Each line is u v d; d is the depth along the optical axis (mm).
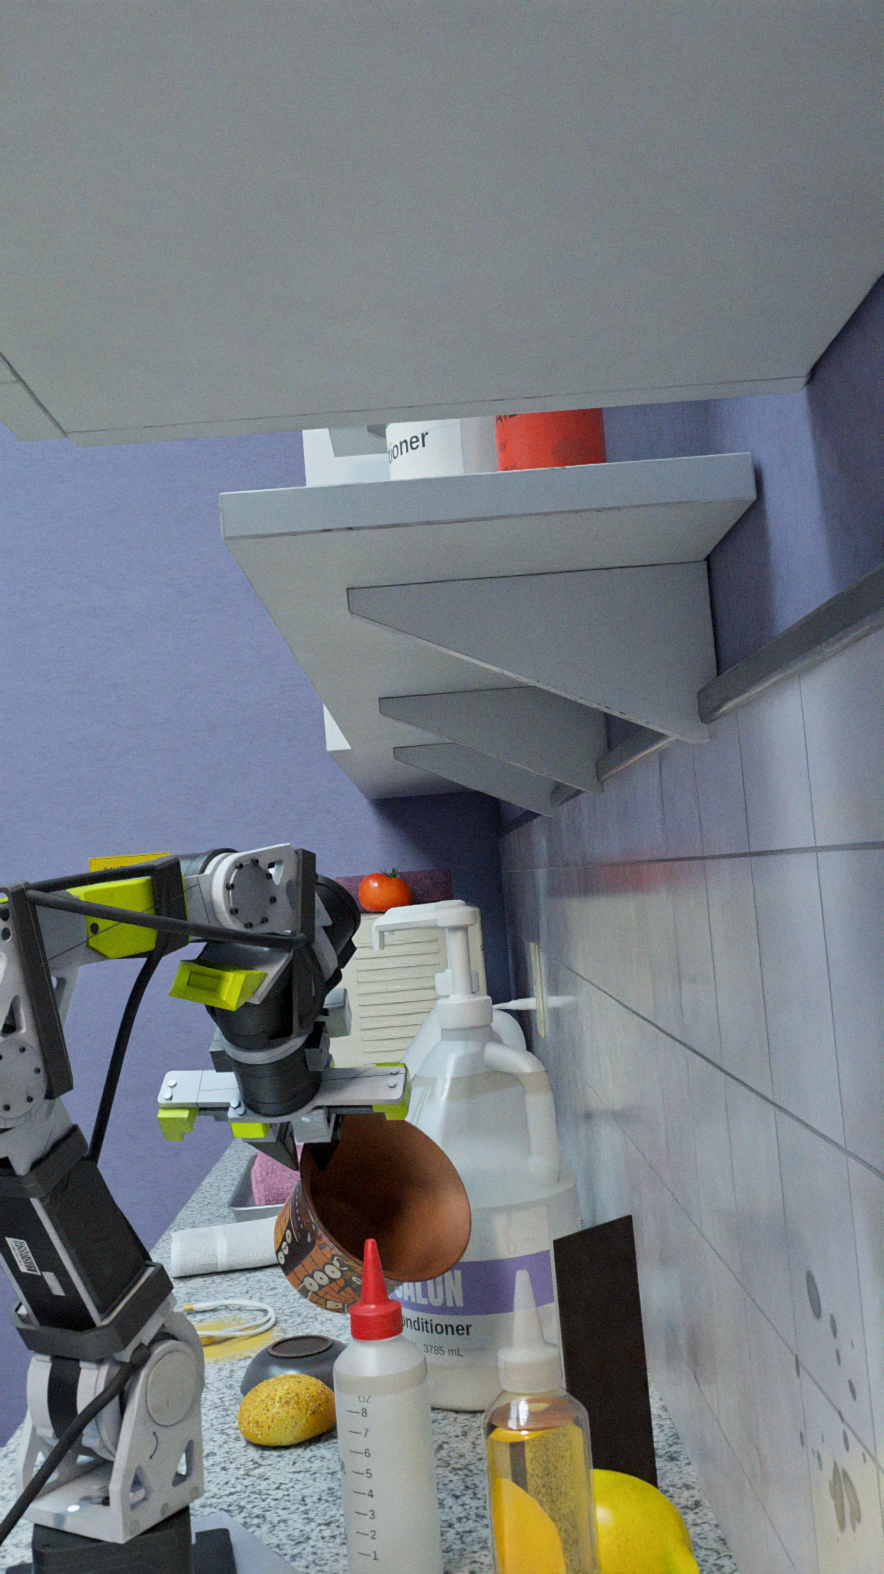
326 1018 976
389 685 1060
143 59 280
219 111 301
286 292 395
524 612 699
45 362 431
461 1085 1110
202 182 330
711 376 493
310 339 430
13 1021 709
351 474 1776
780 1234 629
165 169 323
